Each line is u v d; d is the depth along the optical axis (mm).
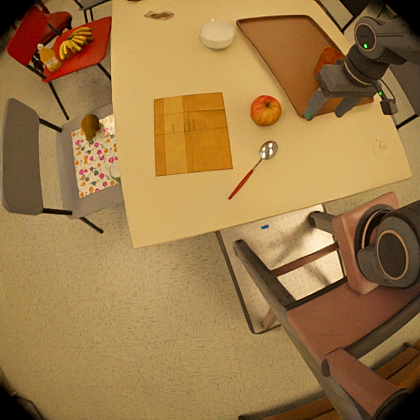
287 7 677
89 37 945
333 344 303
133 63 631
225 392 1184
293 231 1116
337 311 375
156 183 583
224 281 1275
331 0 1612
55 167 1354
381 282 334
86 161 889
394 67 758
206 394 1182
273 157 592
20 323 1216
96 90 1423
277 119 560
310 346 327
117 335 1229
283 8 675
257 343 1228
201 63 629
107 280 1271
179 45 639
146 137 598
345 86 335
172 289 1268
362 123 609
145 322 1243
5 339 1188
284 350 1220
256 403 1169
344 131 604
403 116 1422
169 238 567
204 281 1275
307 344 341
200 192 580
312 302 435
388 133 607
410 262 249
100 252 1290
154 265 1284
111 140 899
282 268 837
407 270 255
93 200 872
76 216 865
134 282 1271
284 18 656
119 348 1218
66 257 1284
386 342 1205
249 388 1187
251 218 573
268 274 684
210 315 1251
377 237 330
